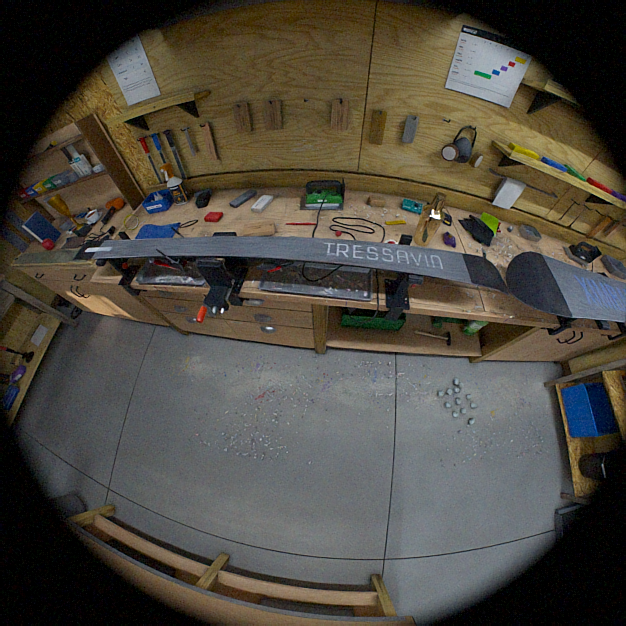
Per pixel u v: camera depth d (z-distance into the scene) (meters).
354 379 1.431
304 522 0.972
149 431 1.194
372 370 1.460
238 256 0.548
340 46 0.460
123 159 0.839
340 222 0.867
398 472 1.117
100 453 1.058
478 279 0.506
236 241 0.575
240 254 0.549
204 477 1.080
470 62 0.419
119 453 1.082
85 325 1.604
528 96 0.442
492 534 0.831
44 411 1.138
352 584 0.761
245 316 1.111
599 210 0.686
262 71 0.545
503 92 0.463
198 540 0.864
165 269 0.747
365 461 1.163
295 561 0.840
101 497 0.900
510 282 0.583
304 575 0.794
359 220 0.876
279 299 0.716
